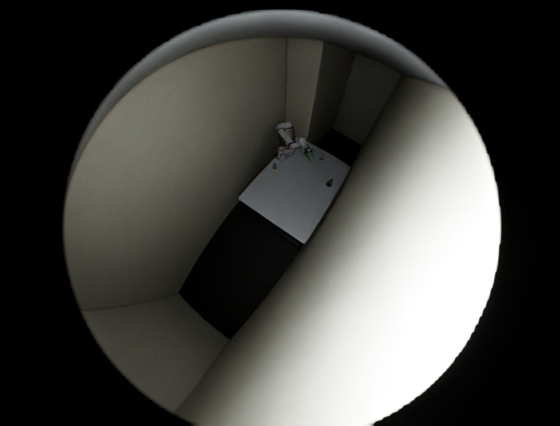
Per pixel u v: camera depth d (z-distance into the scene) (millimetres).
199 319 2073
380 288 200
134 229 864
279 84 1255
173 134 775
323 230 1395
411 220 206
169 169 987
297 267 1417
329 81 1234
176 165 1040
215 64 467
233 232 2635
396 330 100
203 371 916
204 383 531
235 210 2737
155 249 1290
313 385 120
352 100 2054
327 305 349
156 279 1476
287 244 2578
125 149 416
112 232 574
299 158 2121
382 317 145
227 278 2430
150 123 490
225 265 2488
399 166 361
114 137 250
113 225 573
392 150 495
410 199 236
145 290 1257
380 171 576
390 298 158
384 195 411
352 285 306
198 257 2495
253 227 2655
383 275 215
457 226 74
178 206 1391
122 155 417
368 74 1104
